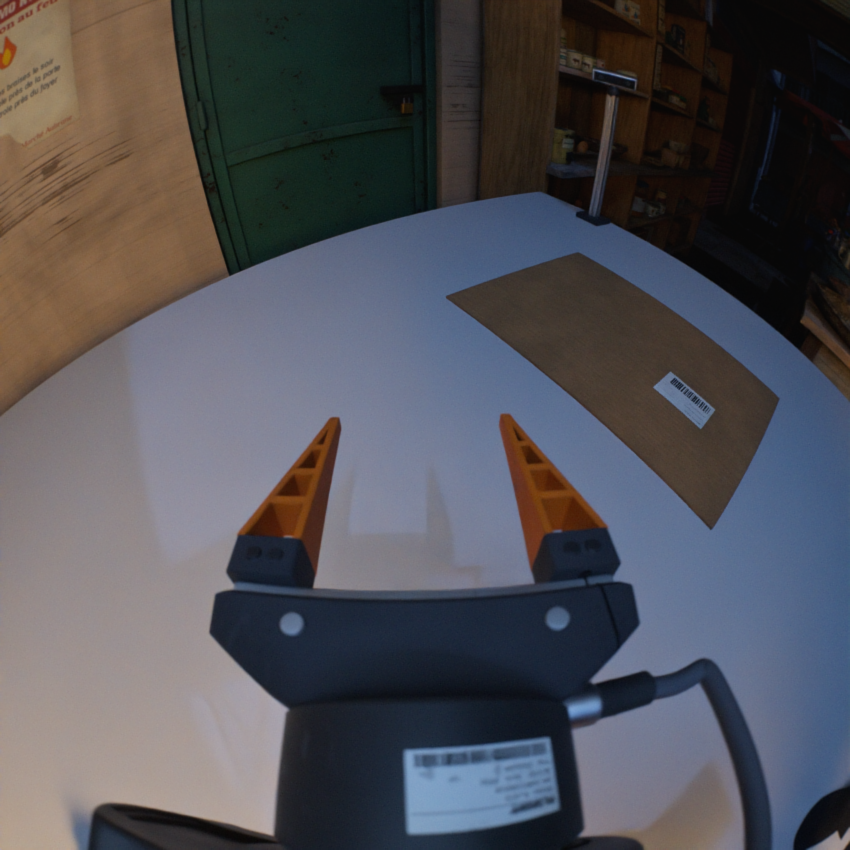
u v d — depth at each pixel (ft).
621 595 0.250
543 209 2.450
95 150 1.660
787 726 0.439
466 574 0.898
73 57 0.905
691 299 1.723
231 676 0.717
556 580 0.293
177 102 1.847
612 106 1.647
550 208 2.476
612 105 1.642
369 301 1.642
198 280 3.093
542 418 1.202
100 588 0.818
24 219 1.536
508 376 1.325
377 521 0.996
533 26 2.162
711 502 0.955
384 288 1.709
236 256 3.337
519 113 3.075
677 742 0.542
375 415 1.226
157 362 1.460
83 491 1.033
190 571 0.888
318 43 2.211
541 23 2.078
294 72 2.341
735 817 0.304
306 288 1.745
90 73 1.136
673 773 0.485
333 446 0.460
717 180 9.570
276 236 3.495
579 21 2.771
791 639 0.621
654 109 4.629
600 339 1.442
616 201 4.815
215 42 1.707
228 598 0.256
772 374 1.347
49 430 1.226
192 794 0.483
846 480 0.924
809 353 1.941
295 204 3.375
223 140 2.474
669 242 7.167
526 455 0.444
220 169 2.630
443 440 1.158
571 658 0.213
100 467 1.102
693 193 6.609
